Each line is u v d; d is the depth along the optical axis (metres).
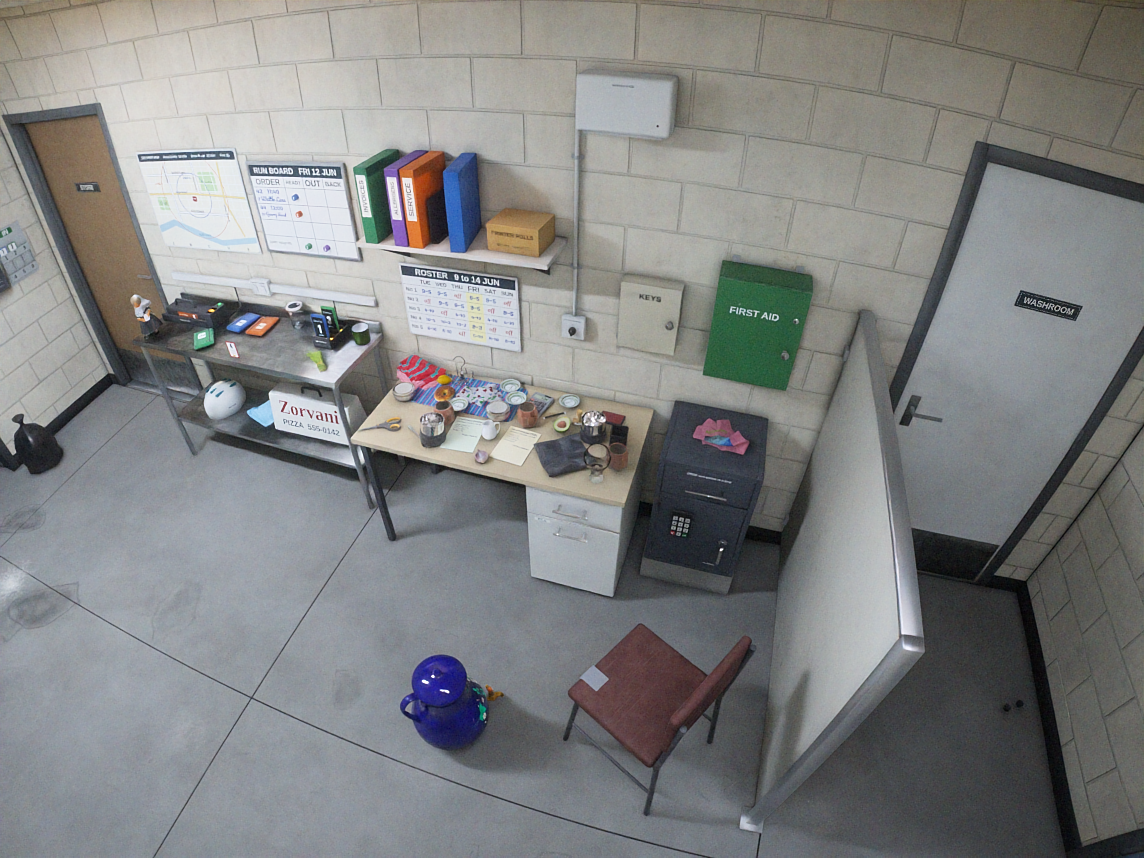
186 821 1.970
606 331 2.587
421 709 2.145
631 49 1.836
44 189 3.115
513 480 2.453
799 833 2.014
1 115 2.759
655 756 1.847
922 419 2.376
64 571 2.841
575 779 2.210
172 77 2.342
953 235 1.874
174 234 2.960
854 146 1.816
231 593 2.820
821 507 2.234
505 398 2.821
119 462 3.510
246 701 2.396
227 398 3.320
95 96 2.517
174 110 2.458
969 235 1.862
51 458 3.410
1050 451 2.253
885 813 2.040
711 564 2.735
